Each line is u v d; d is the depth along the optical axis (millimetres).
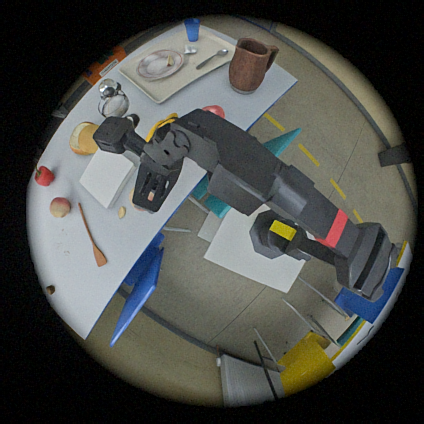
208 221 1179
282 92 477
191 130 122
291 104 1259
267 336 1256
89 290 412
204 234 1177
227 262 570
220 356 1130
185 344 1045
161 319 1140
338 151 1315
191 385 675
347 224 143
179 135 127
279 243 473
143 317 1021
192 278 1182
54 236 395
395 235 1454
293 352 770
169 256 1164
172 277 1166
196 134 121
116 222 426
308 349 691
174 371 723
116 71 410
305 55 1272
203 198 1187
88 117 405
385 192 1412
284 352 1281
